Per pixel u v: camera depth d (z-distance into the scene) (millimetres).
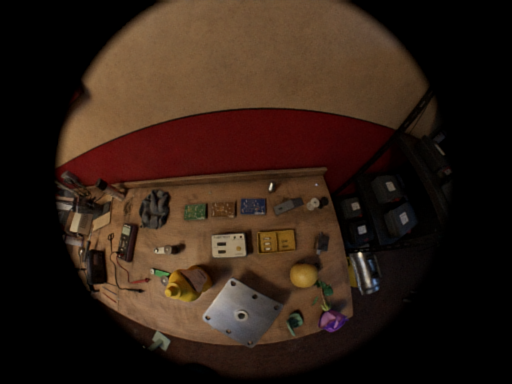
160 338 468
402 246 253
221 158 405
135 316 182
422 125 236
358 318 587
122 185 442
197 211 430
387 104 212
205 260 351
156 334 485
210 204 459
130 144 277
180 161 391
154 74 148
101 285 199
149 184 463
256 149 384
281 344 561
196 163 412
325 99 237
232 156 402
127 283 249
